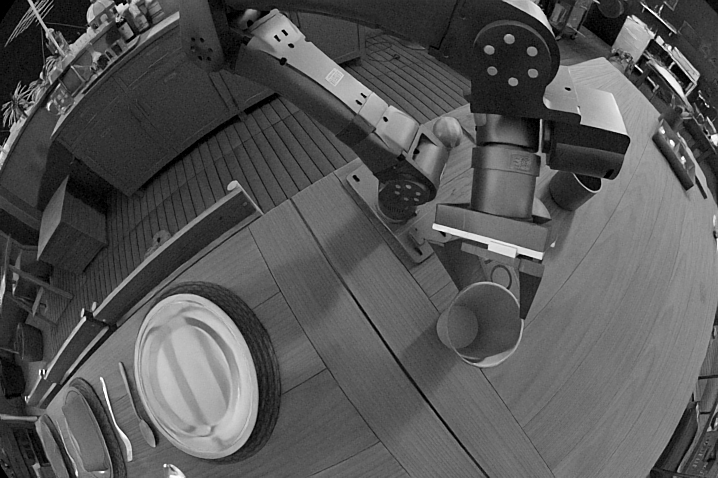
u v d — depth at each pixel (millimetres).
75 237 963
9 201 465
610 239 364
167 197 1346
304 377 320
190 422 278
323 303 355
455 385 308
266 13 166
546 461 244
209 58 170
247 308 349
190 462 261
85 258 1125
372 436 288
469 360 235
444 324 264
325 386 315
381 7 110
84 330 325
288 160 1366
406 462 271
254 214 454
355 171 415
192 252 409
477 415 289
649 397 239
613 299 325
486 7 86
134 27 703
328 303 355
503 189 174
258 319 350
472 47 113
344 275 368
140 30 707
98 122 744
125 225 1302
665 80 783
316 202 410
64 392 269
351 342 335
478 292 276
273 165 1360
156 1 634
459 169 422
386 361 325
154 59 758
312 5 119
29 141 515
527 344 318
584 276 345
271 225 400
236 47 168
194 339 325
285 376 321
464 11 94
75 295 1132
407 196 286
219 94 1204
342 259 376
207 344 323
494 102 133
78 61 544
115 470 213
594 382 281
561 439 255
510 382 301
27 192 678
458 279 256
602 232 370
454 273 250
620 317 312
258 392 286
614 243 361
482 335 307
